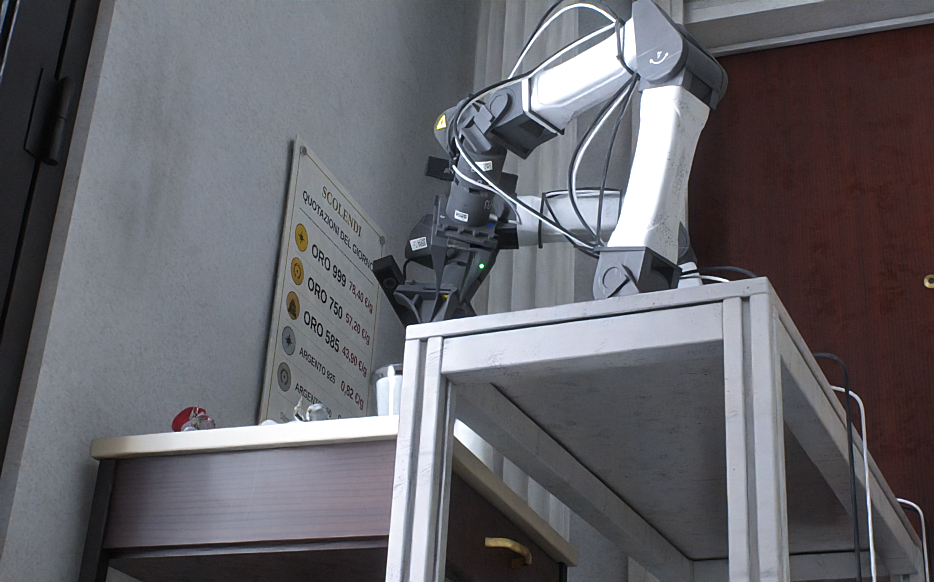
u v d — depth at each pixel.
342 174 2.365
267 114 2.130
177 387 1.812
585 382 1.424
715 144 2.823
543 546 1.818
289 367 2.077
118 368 1.693
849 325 2.560
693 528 1.868
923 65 2.736
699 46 1.619
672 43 1.558
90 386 1.636
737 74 2.876
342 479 1.474
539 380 1.426
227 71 2.026
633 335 1.253
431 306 1.913
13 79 1.601
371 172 2.482
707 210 2.764
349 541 1.456
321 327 2.192
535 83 1.720
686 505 1.778
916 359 2.489
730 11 2.808
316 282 2.192
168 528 1.523
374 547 1.443
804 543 1.902
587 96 1.685
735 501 1.147
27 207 1.604
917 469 2.406
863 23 2.800
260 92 2.116
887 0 2.730
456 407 1.401
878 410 2.473
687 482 1.695
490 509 1.643
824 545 1.906
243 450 1.533
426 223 2.022
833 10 2.768
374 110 2.525
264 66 2.137
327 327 2.212
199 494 1.528
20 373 1.554
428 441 1.294
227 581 1.613
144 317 1.757
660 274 1.525
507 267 2.330
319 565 1.523
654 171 1.536
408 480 1.286
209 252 1.924
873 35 2.804
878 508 1.626
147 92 1.819
